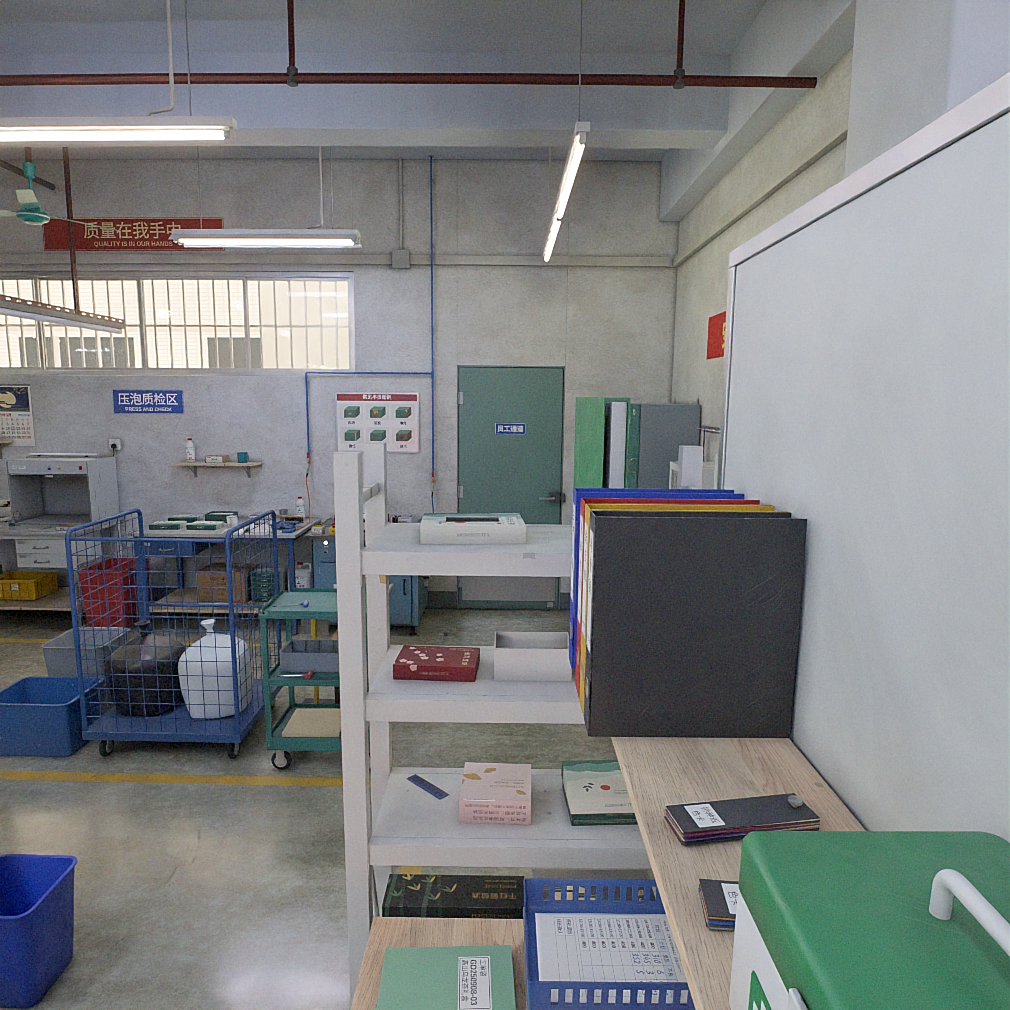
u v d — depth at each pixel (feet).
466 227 18.370
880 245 2.497
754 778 2.858
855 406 2.673
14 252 18.544
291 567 17.382
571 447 19.255
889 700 2.412
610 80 9.862
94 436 19.303
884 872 1.550
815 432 3.019
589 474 5.084
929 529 2.196
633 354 18.851
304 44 12.205
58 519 18.709
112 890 8.431
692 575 3.082
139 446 19.338
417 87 12.560
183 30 11.723
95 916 7.997
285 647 11.604
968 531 2.008
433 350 18.873
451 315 18.726
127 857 9.048
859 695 2.617
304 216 18.354
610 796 5.200
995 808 1.876
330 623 17.653
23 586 18.272
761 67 10.941
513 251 18.456
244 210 18.340
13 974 6.634
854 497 2.675
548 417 19.119
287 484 19.474
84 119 8.889
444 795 5.602
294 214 18.348
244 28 11.665
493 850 4.976
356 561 4.634
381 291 18.641
